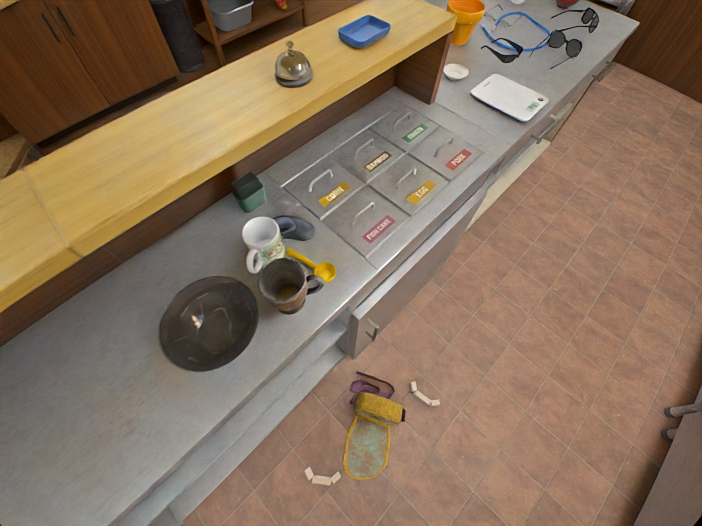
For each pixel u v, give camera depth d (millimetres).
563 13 1452
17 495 539
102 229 521
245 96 688
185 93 693
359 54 772
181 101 679
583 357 1494
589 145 2224
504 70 1208
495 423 1356
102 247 722
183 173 574
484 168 949
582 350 1511
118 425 606
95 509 537
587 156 2168
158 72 2384
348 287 754
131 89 2325
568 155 2172
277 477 1257
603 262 1752
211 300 694
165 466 573
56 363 662
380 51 779
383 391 1419
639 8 2434
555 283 1687
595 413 1373
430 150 983
